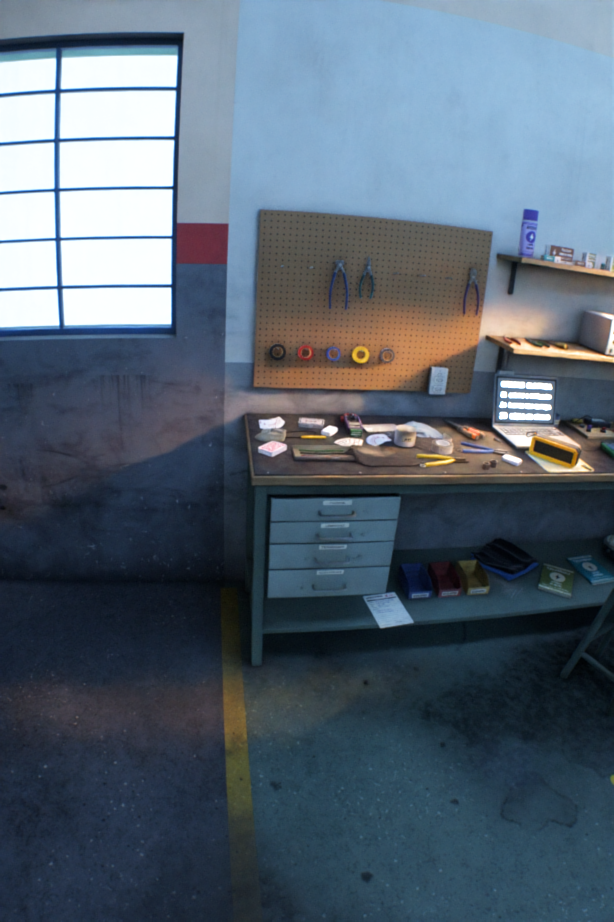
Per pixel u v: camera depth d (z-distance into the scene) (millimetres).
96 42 1714
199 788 1620
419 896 1302
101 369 2182
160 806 1542
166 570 2619
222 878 1337
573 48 1833
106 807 1511
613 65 1872
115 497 2426
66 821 1442
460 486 1944
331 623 2152
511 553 2632
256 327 2179
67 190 1946
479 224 2124
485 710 1981
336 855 1427
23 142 1838
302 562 1966
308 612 2208
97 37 1688
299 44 1755
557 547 2749
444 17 1752
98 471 2364
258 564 1963
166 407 2287
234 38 1718
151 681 2043
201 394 2284
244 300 2147
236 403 2320
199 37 1701
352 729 1892
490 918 1227
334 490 1883
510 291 2251
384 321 2233
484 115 1935
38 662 2058
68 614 2354
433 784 1671
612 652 2273
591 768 1697
